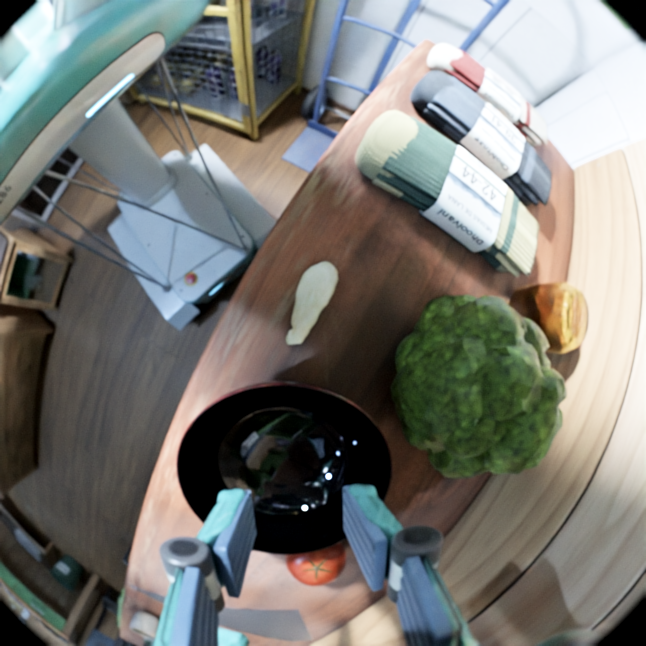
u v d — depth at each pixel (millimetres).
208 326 970
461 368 135
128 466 909
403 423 183
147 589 193
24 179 99
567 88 313
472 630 103
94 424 881
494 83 217
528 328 138
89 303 878
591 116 240
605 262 210
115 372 905
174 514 207
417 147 197
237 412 191
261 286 219
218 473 183
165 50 130
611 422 139
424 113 232
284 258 221
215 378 214
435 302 193
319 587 233
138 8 57
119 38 72
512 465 113
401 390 169
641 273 146
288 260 222
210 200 751
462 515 261
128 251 767
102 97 113
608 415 147
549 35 191
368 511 73
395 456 241
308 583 172
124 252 765
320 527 176
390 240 235
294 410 205
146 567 196
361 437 191
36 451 787
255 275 218
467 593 157
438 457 150
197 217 746
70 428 852
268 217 843
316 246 225
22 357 636
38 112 65
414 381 158
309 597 232
